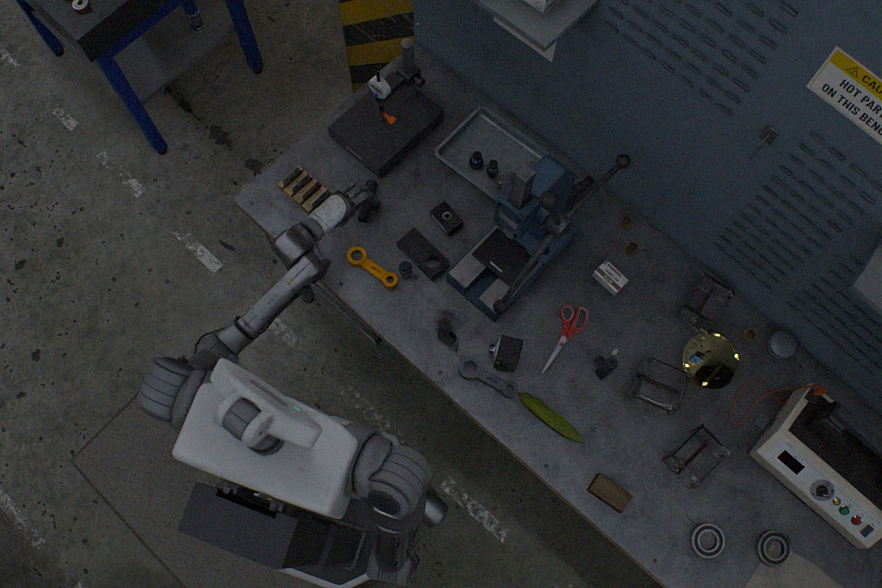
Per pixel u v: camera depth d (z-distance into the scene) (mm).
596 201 2018
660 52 1475
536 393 1838
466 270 1874
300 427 1127
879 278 1295
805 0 1127
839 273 1568
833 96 1231
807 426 1694
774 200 1557
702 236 1864
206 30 2831
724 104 1453
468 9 1850
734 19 1268
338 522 2285
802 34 1183
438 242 1964
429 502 1923
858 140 1261
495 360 1797
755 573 1700
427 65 2151
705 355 1830
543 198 1346
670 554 1714
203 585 2450
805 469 1695
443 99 2113
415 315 1896
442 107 2104
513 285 1717
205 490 1276
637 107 1667
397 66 2148
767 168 1499
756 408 1838
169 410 1342
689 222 1861
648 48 1492
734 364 1826
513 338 1784
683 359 1832
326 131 2068
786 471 1717
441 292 1918
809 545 1725
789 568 1705
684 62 1446
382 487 1283
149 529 2506
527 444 1795
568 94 1826
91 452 2587
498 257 1873
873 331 1621
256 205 1987
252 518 1263
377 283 1922
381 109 1955
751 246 1741
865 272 1298
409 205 1998
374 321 1888
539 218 1607
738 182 1603
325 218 1817
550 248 1902
